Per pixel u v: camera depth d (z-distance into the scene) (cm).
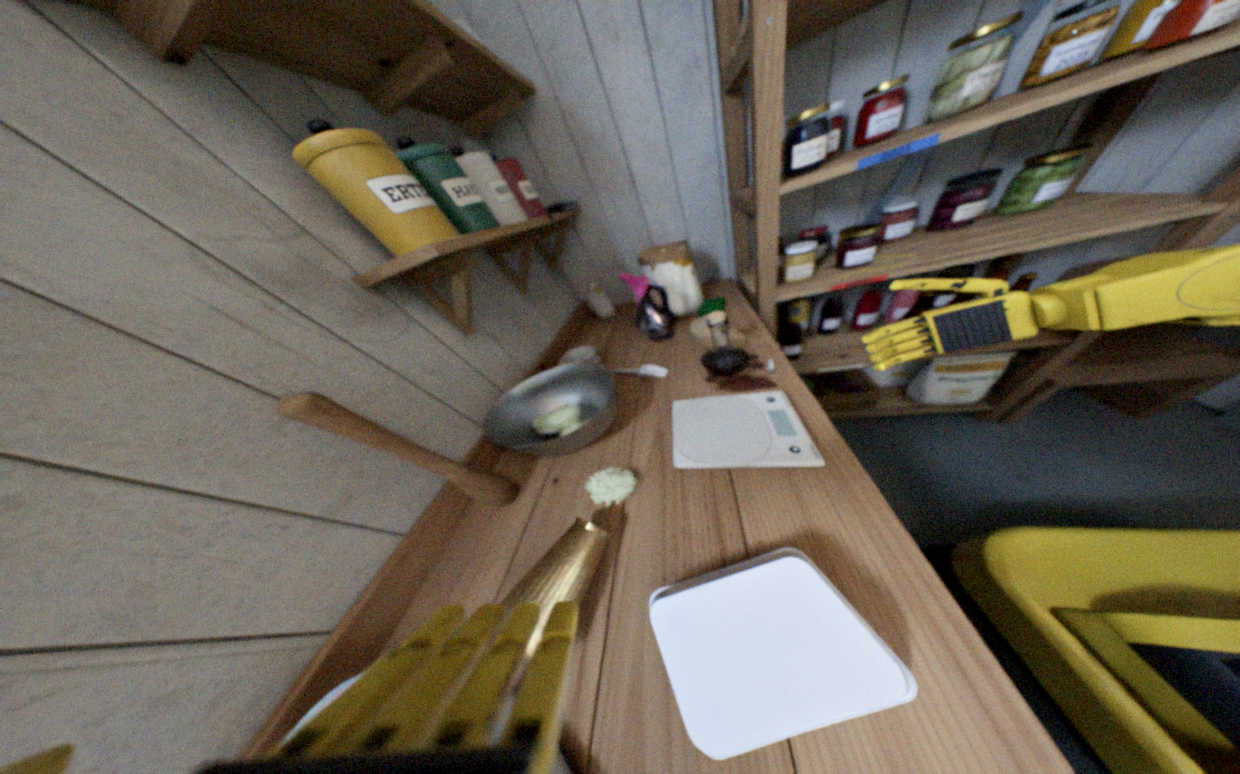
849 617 18.6
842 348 94.3
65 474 19.7
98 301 22.1
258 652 25.6
